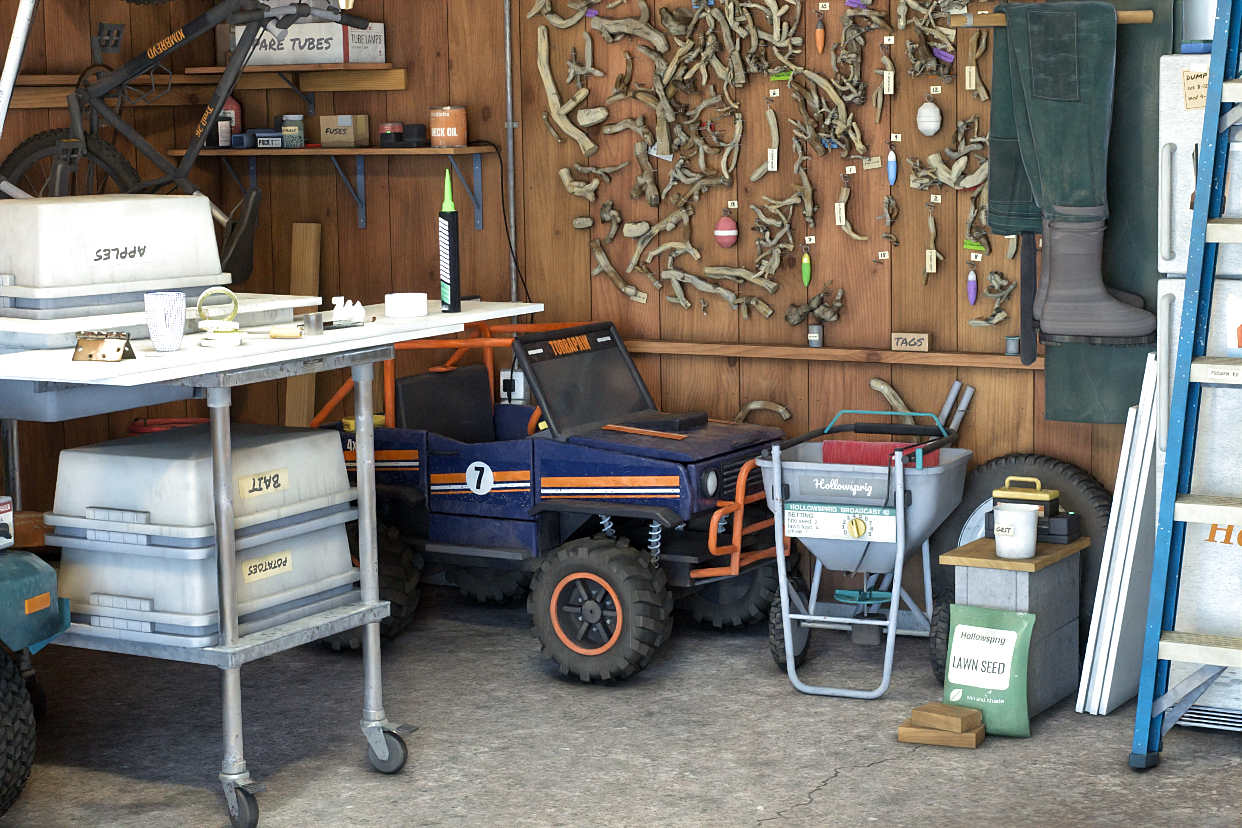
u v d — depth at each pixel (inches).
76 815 210.63
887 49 267.62
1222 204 219.38
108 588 208.69
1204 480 225.36
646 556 252.36
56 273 207.18
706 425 263.78
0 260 211.11
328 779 220.32
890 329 271.43
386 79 301.64
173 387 225.80
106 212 210.78
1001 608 234.85
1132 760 217.56
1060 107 236.36
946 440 251.26
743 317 277.50
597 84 287.12
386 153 291.36
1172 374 225.73
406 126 293.29
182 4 310.11
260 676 260.40
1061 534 241.44
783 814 206.95
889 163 267.72
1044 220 241.17
